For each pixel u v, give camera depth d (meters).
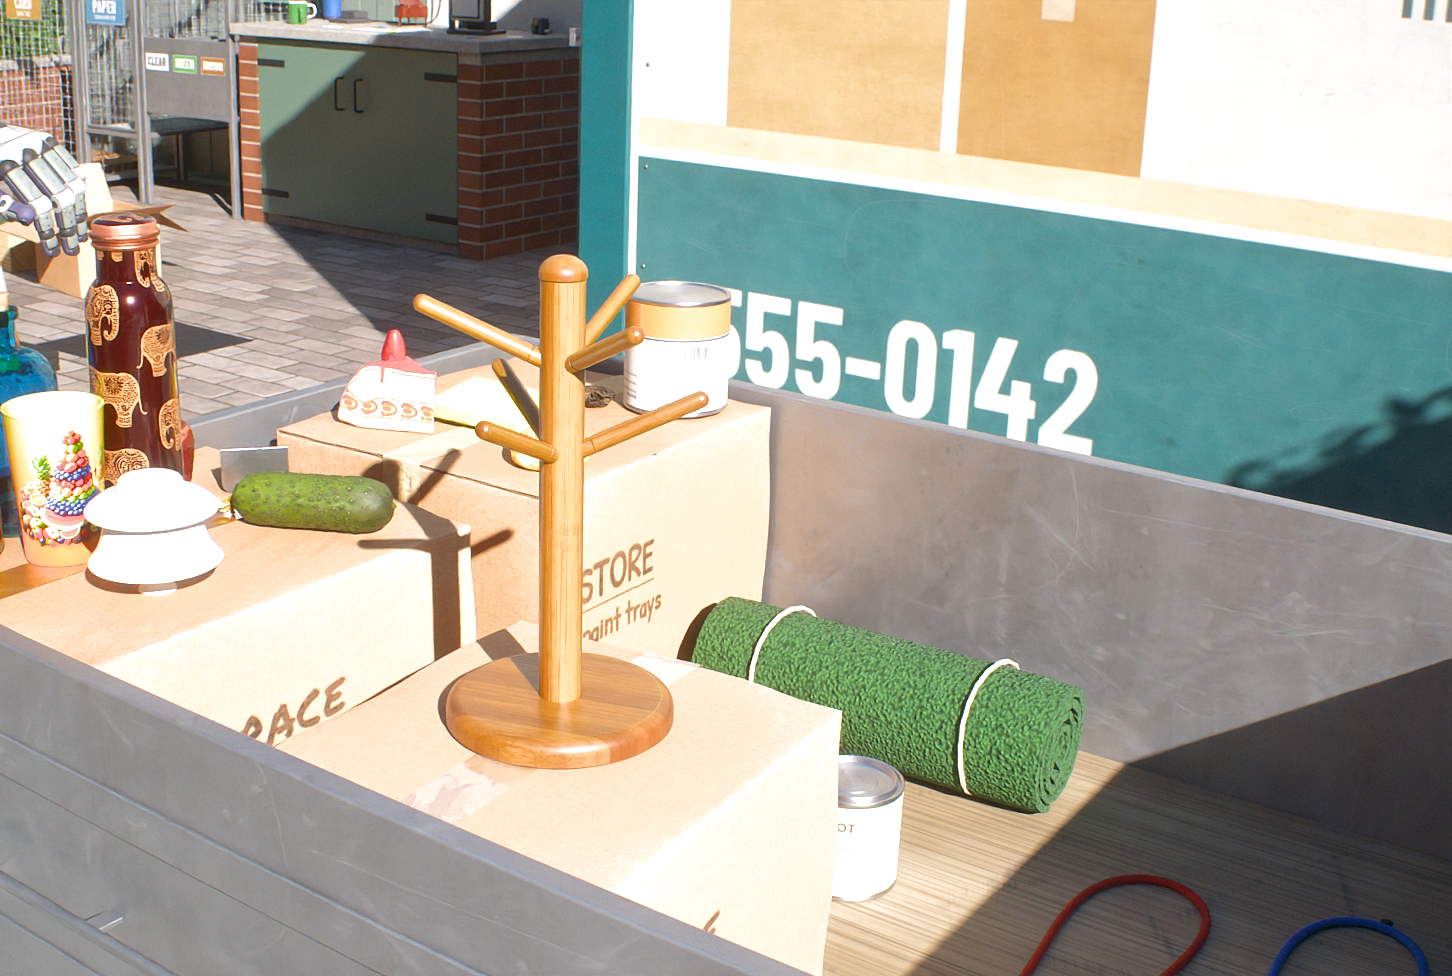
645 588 1.712
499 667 1.241
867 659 1.670
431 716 1.206
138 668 1.205
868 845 1.456
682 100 3.265
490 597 1.617
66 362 4.733
